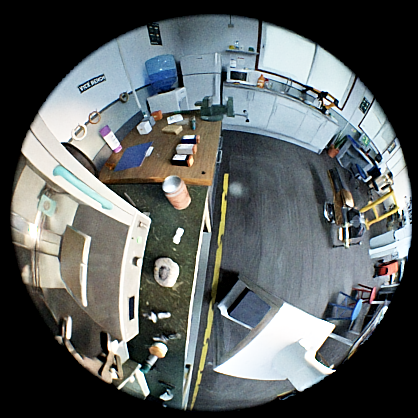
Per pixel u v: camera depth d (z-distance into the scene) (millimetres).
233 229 1142
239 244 1085
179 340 217
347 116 684
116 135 515
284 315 237
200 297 778
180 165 428
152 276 304
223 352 251
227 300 768
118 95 366
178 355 185
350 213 725
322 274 874
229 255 1050
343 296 655
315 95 803
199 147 474
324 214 1136
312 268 925
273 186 1322
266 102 1115
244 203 1243
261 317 611
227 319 807
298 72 559
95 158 416
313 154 1633
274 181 1350
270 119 1382
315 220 1135
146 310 257
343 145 1322
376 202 567
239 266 1007
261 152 1561
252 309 648
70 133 195
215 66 686
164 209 387
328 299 717
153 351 161
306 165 1490
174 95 635
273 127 1510
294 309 240
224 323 790
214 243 1097
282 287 893
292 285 886
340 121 929
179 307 268
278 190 1299
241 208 1222
